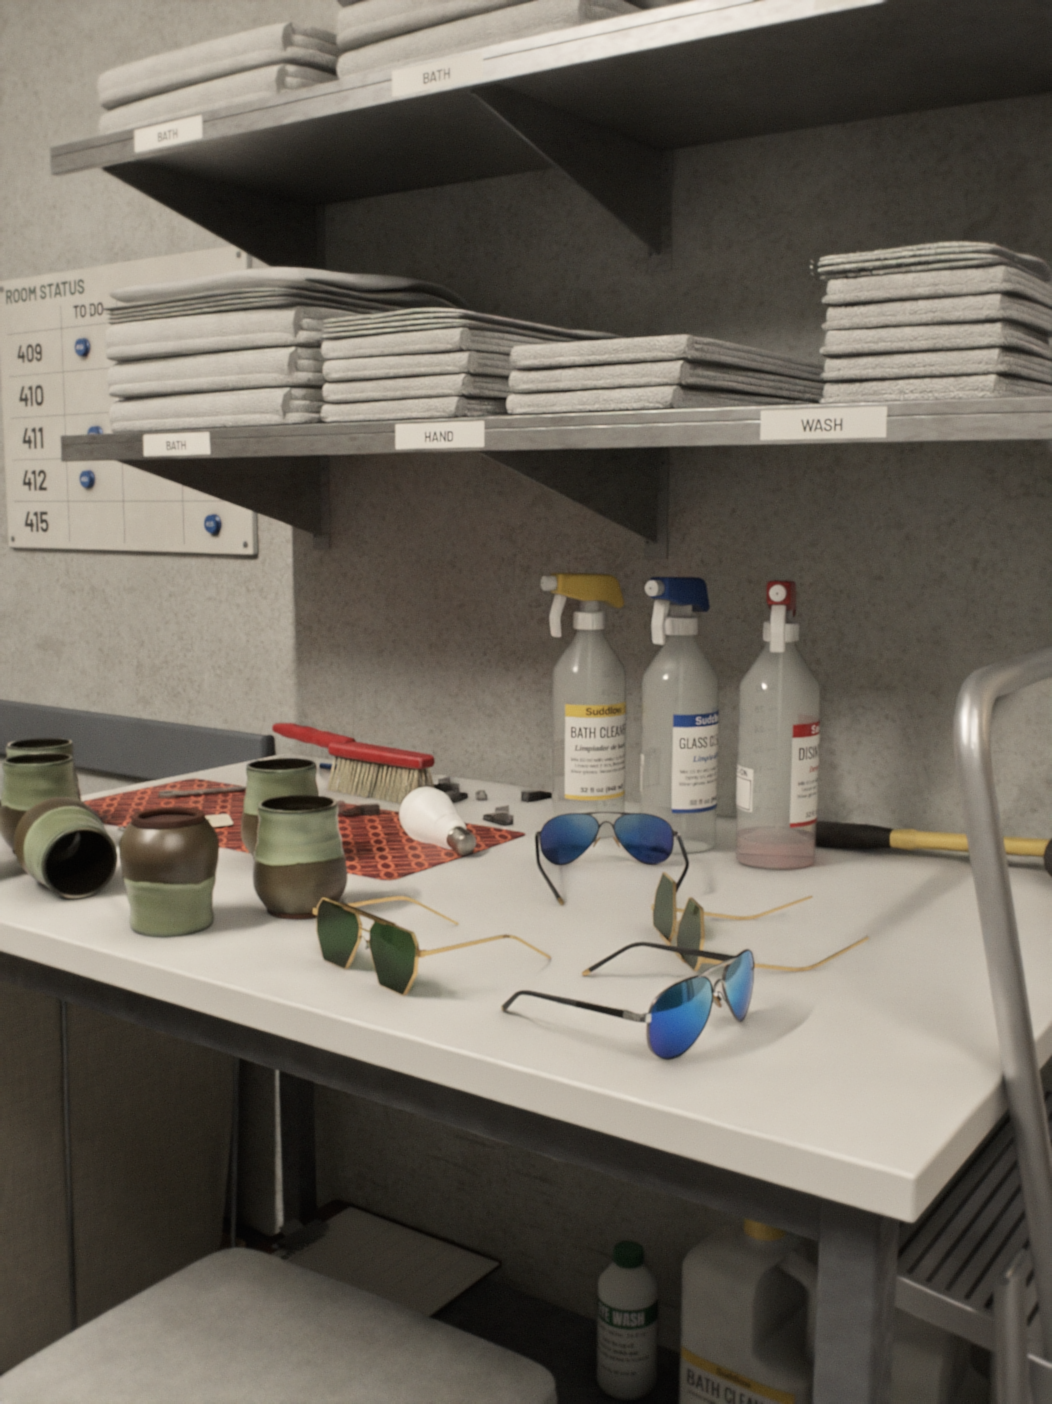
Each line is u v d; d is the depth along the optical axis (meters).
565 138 1.475
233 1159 2.152
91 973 1.181
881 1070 0.922
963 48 1.255
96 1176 1.943
